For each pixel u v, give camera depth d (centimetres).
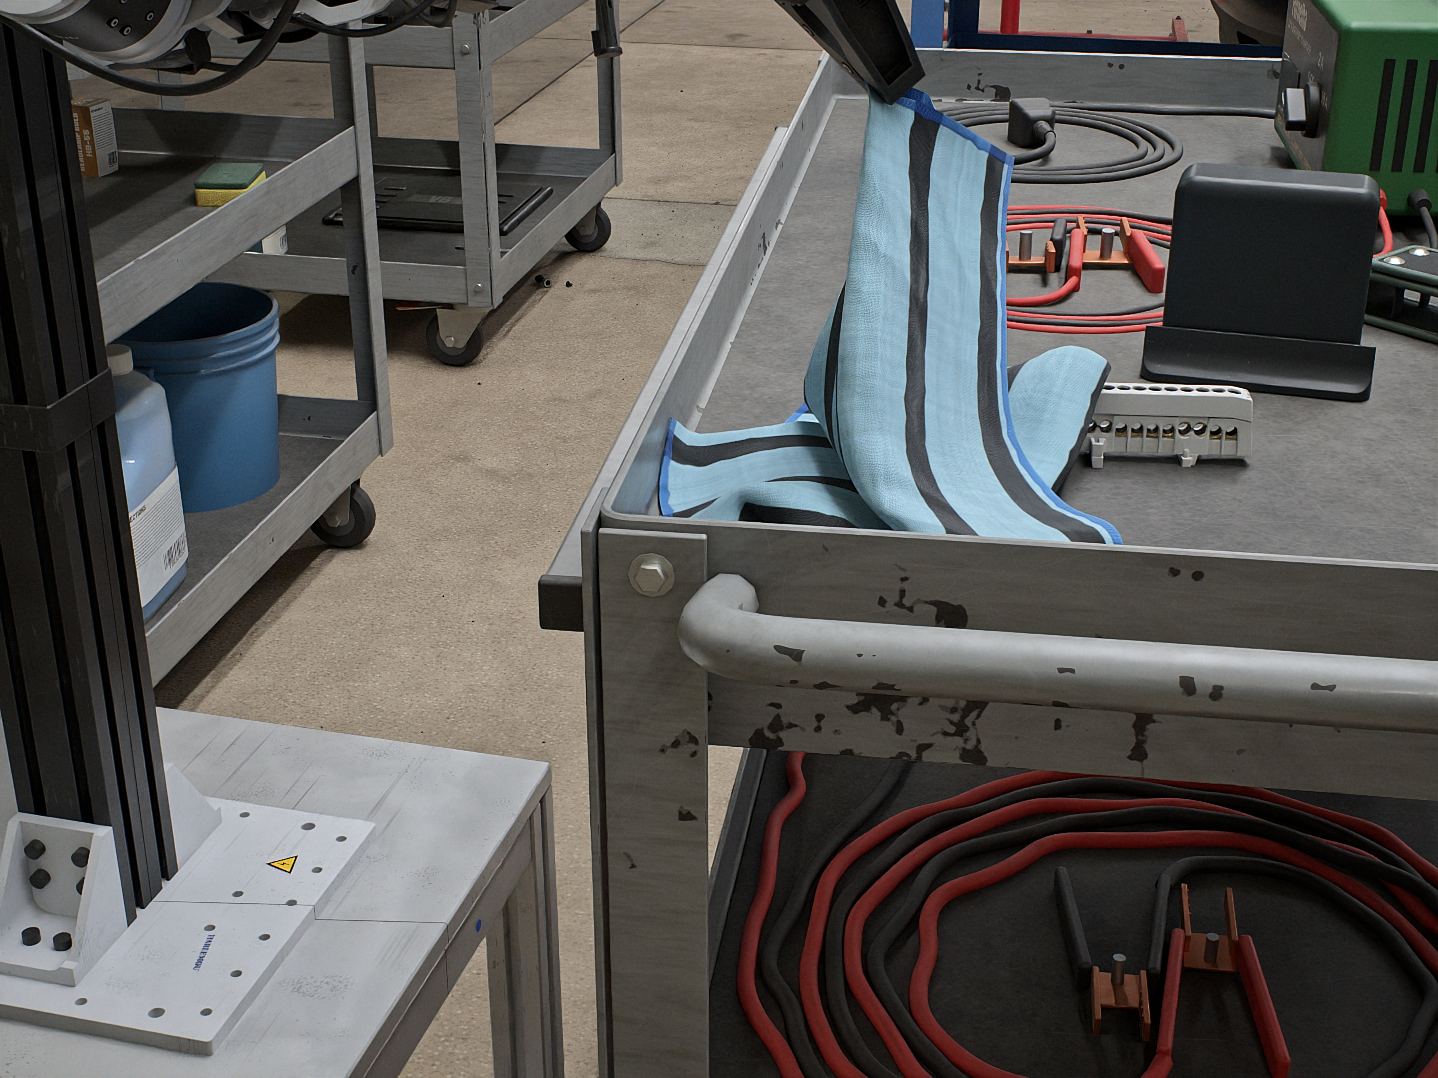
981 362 82.5
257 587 264.6
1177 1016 106.2
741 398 94.1
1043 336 102.0
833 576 72.6
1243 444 86.3
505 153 401.9
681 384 88.5
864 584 72.6
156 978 112.3
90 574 108.9
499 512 286.4
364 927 118.3
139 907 118.4
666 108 513.0
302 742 137.4
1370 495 84.0
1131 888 116.7
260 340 249.5
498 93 528.6
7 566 107.7
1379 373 97.2
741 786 120.7
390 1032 111.7
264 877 121.2
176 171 254.9
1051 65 147.8
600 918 80.1
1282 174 93.4
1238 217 92.9
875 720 78.3
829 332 84.7
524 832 131.7
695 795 76.9
